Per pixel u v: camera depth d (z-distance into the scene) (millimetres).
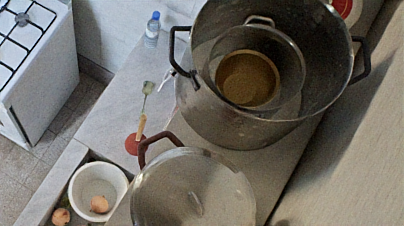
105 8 2056
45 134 2792
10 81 1898
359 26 850
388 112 555
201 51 840
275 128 660
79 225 1843
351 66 645
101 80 2827
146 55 1904
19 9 2001
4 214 2660
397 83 582
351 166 566
